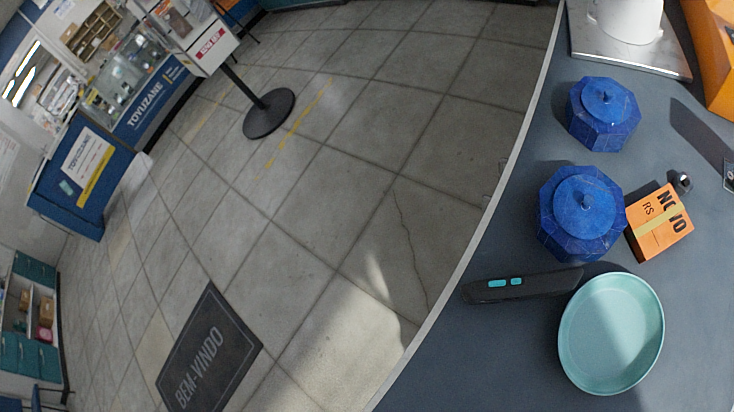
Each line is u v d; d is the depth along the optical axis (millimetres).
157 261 1546
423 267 917
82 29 2449
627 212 265
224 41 1250
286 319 1013
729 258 165
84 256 2290
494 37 1303
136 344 1276
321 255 1097
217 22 1180
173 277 1403
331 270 1047
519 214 354
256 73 2157
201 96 2489
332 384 819
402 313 866
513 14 1337
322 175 1301
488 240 357
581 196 280
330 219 1164
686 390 130
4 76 1684
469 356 293
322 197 1238
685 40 317
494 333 295
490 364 277
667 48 324
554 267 301
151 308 1364
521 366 260
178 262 1444
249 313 1089
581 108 334
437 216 986
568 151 361
